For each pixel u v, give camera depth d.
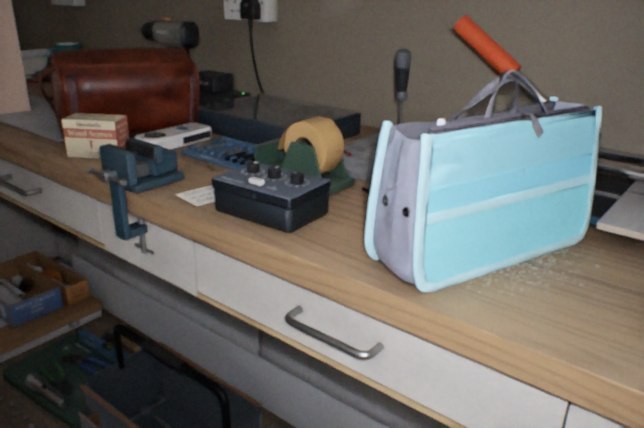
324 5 1.284
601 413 0.505
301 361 1.586
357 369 0.729
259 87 1.444
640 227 0.720
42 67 1.901
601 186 0.893
